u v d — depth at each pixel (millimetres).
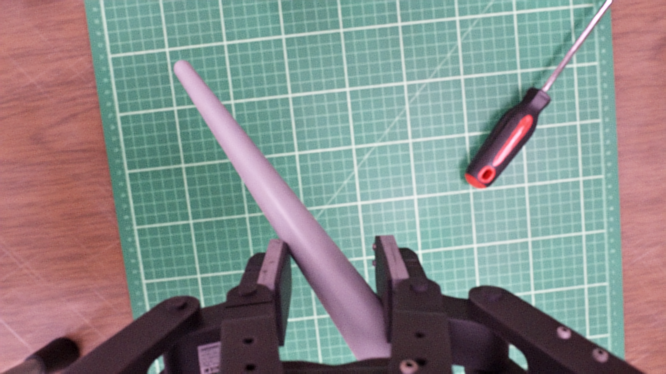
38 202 403
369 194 404
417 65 393
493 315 111
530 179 405
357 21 389
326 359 419
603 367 91
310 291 412
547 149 402
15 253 408
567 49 394
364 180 403
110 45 388
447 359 88
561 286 415
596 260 413
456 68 394
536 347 99
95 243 408
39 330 415
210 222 405
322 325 416
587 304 418
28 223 405
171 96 393
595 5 390
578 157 404
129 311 415
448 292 414
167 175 400
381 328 145
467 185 405
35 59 390
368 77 394
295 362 100
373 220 407
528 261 413
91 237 407
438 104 397
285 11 387
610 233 411
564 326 105
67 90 394
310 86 394
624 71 399
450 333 120
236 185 402
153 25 387
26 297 412
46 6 386
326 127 398
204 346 120
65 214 405
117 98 392
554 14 391
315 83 394
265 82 393
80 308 414
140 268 408
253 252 408
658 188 410
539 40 393
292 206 165
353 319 147
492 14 390
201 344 119
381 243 159
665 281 419
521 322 108
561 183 406
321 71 393
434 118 398
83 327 415
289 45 390
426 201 406
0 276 410
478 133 400
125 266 408
